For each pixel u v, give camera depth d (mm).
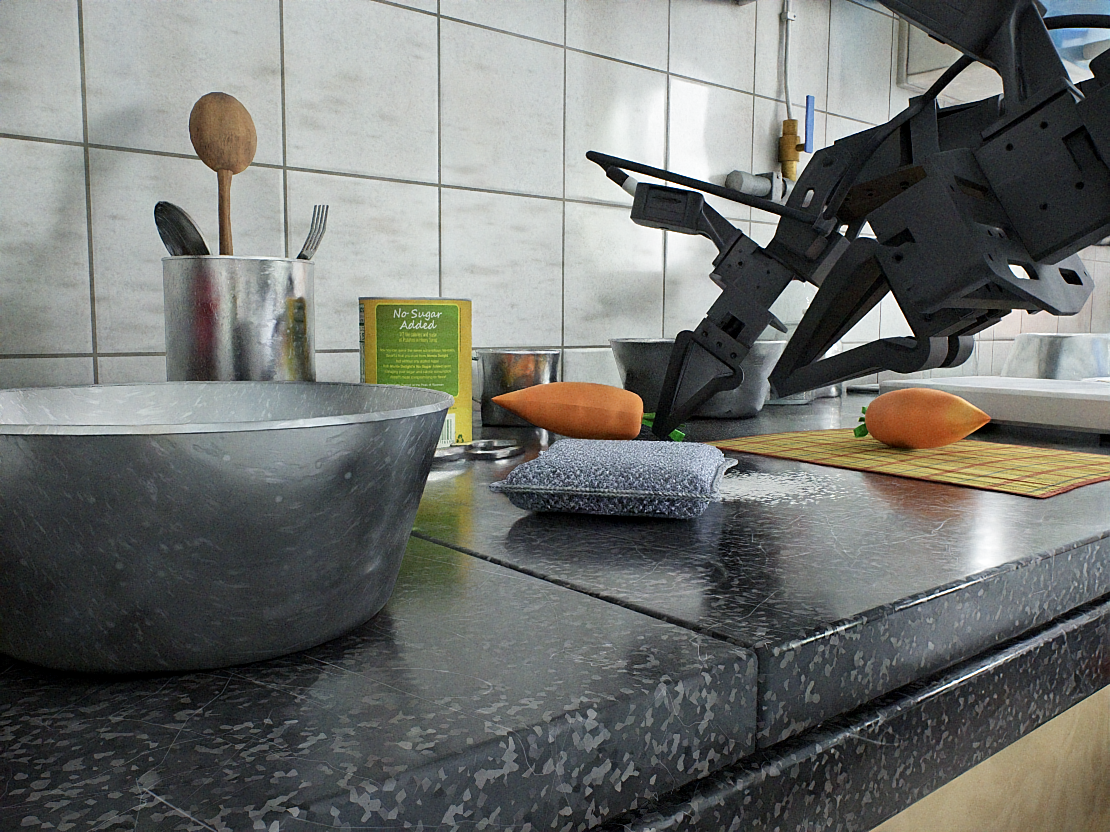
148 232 703
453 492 476
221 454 207
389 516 250
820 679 267
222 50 727
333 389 340
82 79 666
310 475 221
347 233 807
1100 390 743
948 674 315
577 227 971
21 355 657
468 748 192
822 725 275
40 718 204
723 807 237
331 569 237
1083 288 365
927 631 305
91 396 321
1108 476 535
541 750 201
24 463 201
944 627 312
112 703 212
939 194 282
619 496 404
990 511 437
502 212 909
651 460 421
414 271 852
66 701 213
